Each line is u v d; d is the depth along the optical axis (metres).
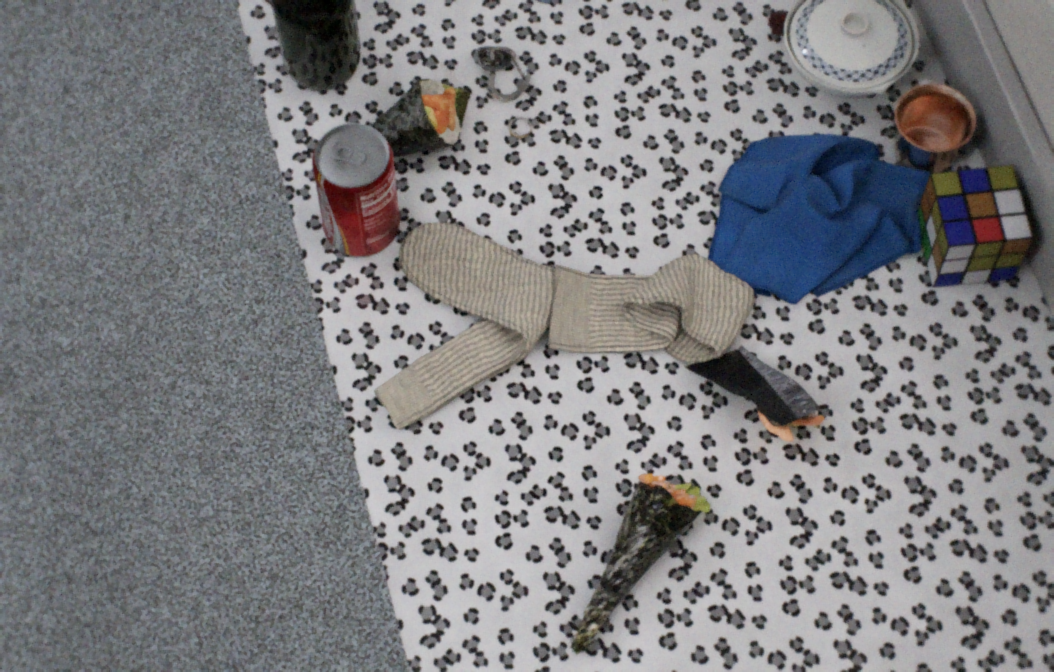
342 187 1.639
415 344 1.703
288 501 2.605
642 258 1.744
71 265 2.758
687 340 1.702
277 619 2.532
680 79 1.829
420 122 1.750
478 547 1.620
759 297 1.728
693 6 1.866
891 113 1.815
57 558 2.565
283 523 2.591
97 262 2.761
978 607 1.603
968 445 1.667
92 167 2.830
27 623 2.526
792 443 1.666
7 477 2.615
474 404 1.678
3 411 2.658
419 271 1.727
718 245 1.749
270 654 2.511
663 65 1.836
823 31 1.778
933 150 1.730
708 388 1.688
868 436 1.670
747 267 1.736
